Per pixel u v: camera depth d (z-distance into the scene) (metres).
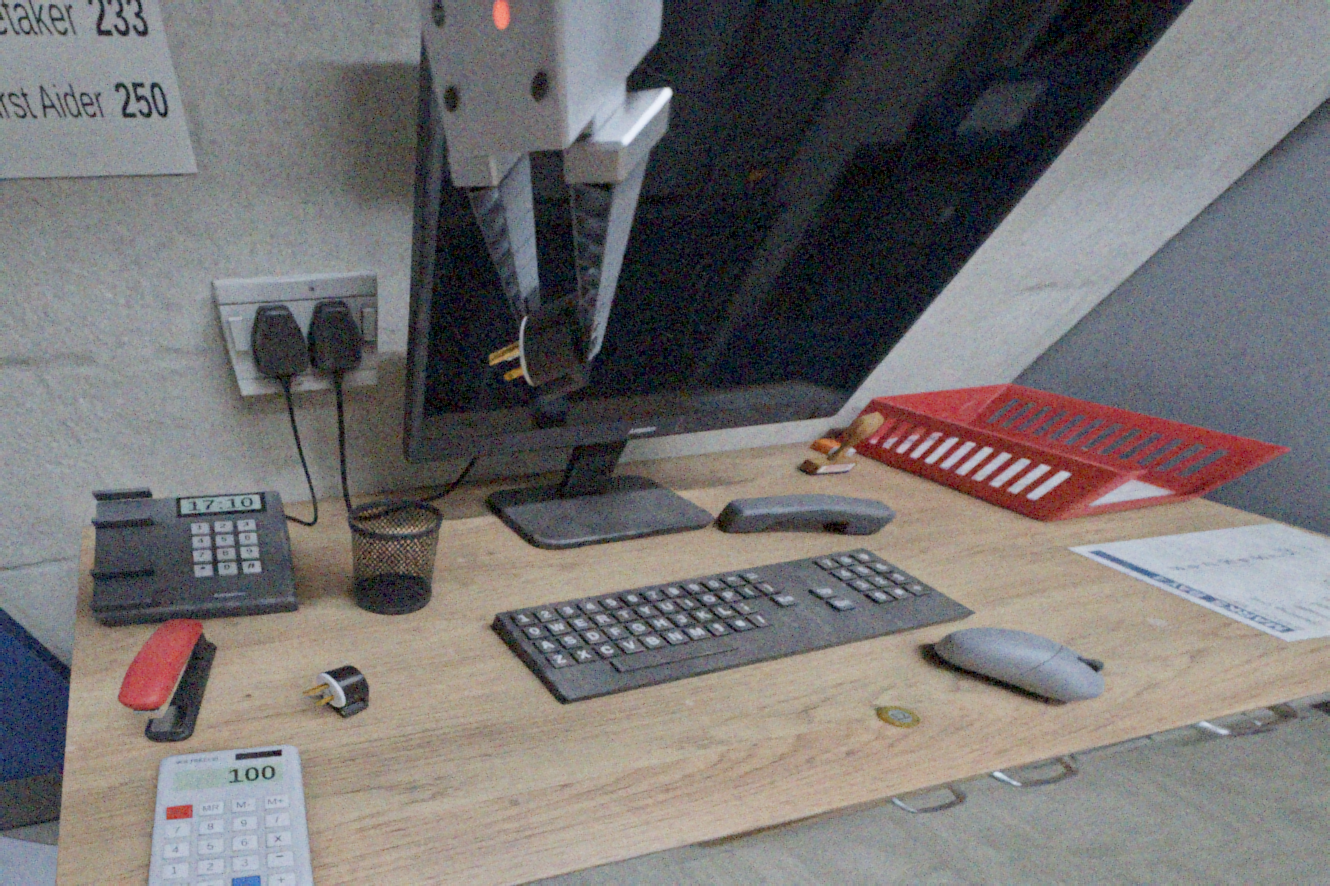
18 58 0.282
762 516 0.498
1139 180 0.478
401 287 0.423
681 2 0.237
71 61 0.286
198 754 0.313
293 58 0.304
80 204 0.339
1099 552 0.483
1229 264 0.514
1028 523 0.525
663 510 0.533
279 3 0.285
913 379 0.636
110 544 0.444
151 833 0.297
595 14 0.135
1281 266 0.491
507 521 0.539
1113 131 0.436
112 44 0.284
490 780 0.318
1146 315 0.567
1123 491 0.559
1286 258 0.488
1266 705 0.351
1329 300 0.476
